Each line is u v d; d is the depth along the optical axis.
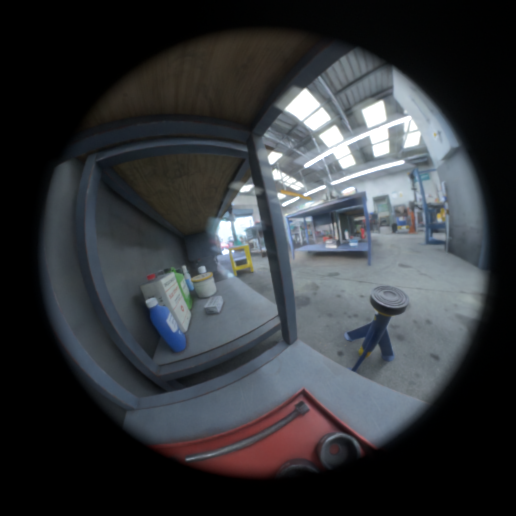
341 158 3.218
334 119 1.426
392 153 1.506
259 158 0.147
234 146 0.233
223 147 0.217
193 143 0.164
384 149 1.612
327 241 1.487
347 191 5.221
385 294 0.159
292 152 3.614
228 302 0.551
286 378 0.118
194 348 0.231
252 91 0.052
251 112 0.096
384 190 3.153
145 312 0.258
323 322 0.438
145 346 0.159
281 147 3.138
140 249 0.348
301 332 0.421
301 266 1.450
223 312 0.456
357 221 5.251
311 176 5.342
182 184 0.362
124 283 0.188
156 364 0.118
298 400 0.068
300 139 2.703
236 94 0.054
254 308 0.465
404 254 0.689
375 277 0.612
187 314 0.394
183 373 0.140
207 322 0.381
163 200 0.403
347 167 3.790
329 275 0.954
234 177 0.438
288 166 4.654
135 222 0.308
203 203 0.657
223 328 0.344
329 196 1.597
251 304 0.504
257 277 1.373
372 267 0.783
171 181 0.304
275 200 0.167
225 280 0.953
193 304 0.547
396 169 2.035
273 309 0.434
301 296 0.745
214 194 0.582
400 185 2.235
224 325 0.362
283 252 0.177
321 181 5.703
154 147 0.106
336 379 0.084
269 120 0.106
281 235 0.174
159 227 0.650
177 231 1.037
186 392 0.069
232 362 0.299
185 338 0.267
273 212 0.164
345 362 0.195
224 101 0.062
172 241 0.999
